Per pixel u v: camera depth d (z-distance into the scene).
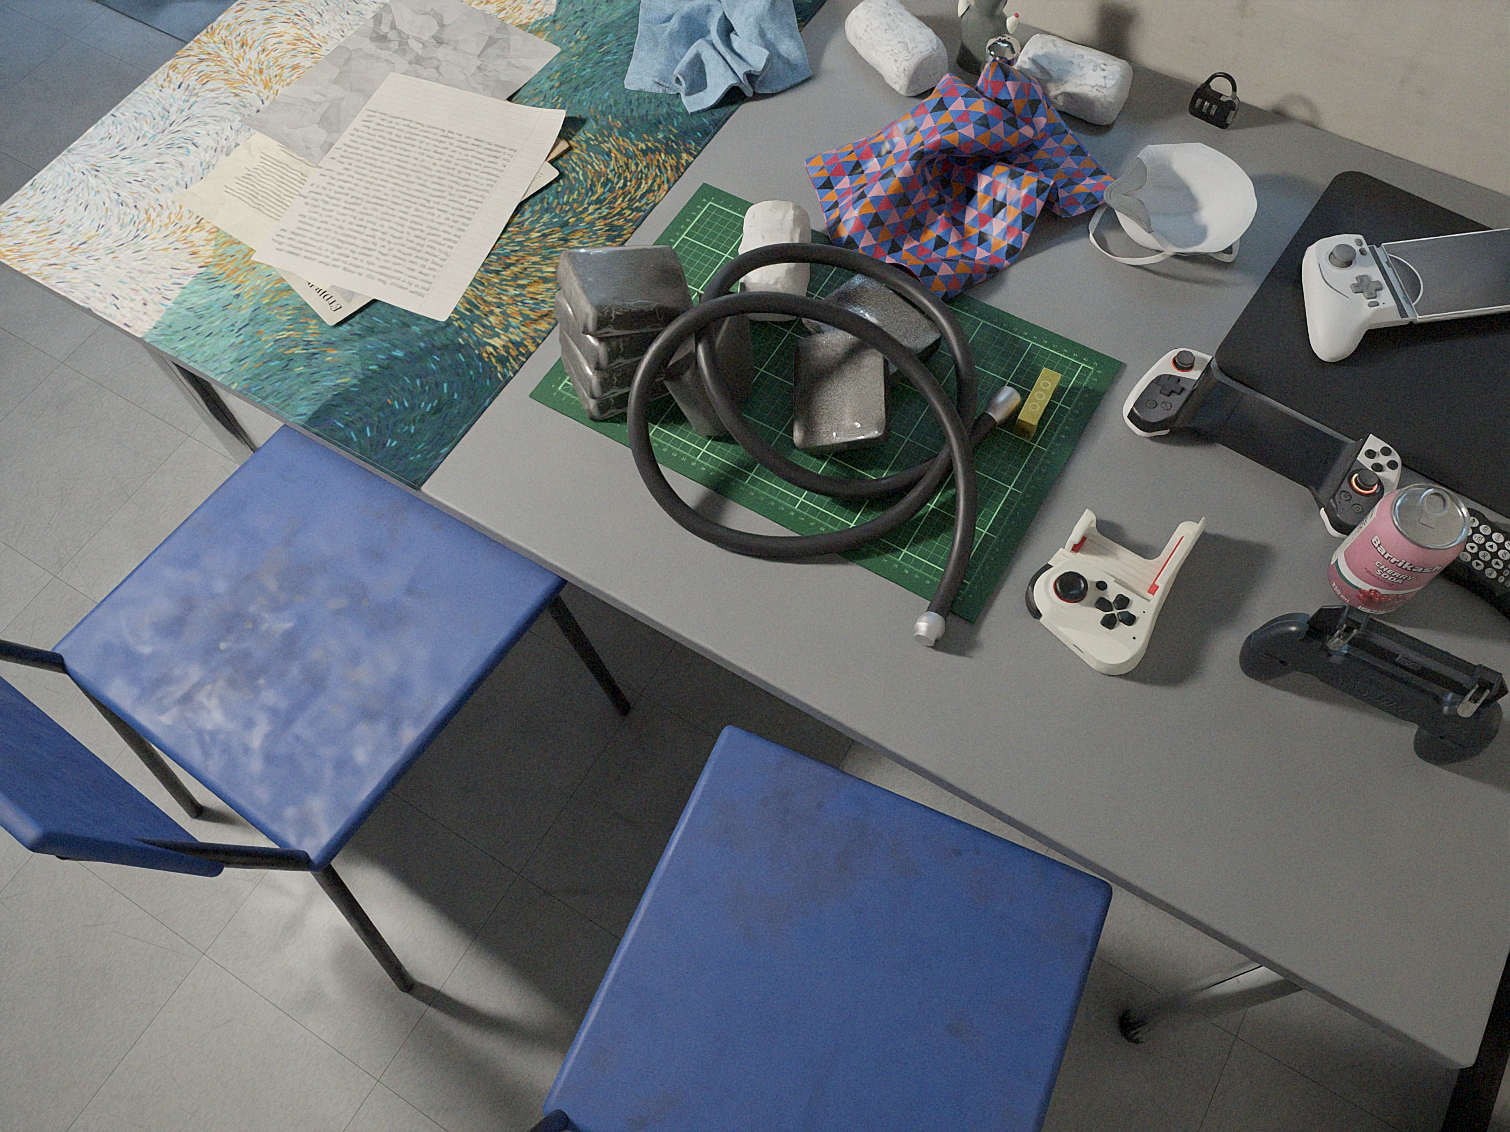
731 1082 1.053
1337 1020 1.484
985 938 1.102
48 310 2.085
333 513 1.338
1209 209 1.107
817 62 1.246
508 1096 1.476
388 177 1.180
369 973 1.550
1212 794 0.875
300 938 1.573
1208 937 1.535
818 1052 1.062
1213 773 0.883
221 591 1.297
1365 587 0.900
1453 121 1.122
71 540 1.867
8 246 1.164
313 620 1.277
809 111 1.213
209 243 1.157
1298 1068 1.461
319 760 1.204
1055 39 1.180
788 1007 1.080
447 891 1.595
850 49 1.253
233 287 1.130
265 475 1.365
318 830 1.171
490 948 1.559
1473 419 1.013
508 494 1.015
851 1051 1.062
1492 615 0.933
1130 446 1.016
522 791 1.655
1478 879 0.841
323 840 1.166
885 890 1.126
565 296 0.980
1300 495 0.988
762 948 1.105
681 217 1.148
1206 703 0.908
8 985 1.558
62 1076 1.504
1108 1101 1.451
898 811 1.160
